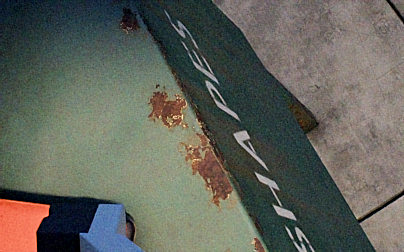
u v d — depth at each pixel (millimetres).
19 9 496
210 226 384
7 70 485
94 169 429
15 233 423
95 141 434
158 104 420
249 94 708
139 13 447
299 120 1357
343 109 1420
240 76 730
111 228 114
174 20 592
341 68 1445
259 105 723
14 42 489
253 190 465
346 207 850
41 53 474
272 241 427
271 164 580
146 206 405
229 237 377
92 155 432
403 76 1380
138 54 437
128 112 428
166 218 397
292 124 872
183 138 406
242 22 1582
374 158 1364
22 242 419
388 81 1391
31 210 423
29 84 472
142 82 430
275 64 1517
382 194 1338
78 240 112
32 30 484
